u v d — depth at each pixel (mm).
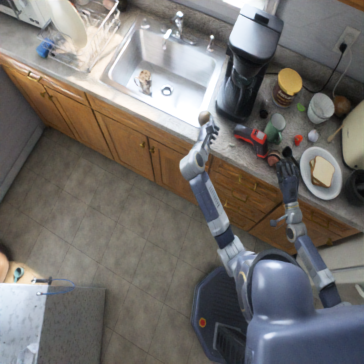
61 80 1166
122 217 1826
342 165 1022
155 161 1473
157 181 1748
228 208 1410
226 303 1410
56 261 1688
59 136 2058
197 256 1746
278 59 1184
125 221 1816
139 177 1950
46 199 1850
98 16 1268
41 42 1216
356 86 1088
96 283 1649
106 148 1712
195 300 1438
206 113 987
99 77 1136
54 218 1799
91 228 1785
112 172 1956
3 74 1541
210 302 1410
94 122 1445
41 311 841
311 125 1092
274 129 967
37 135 2011
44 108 1677
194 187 683
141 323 1573
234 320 1378
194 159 654
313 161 1003
